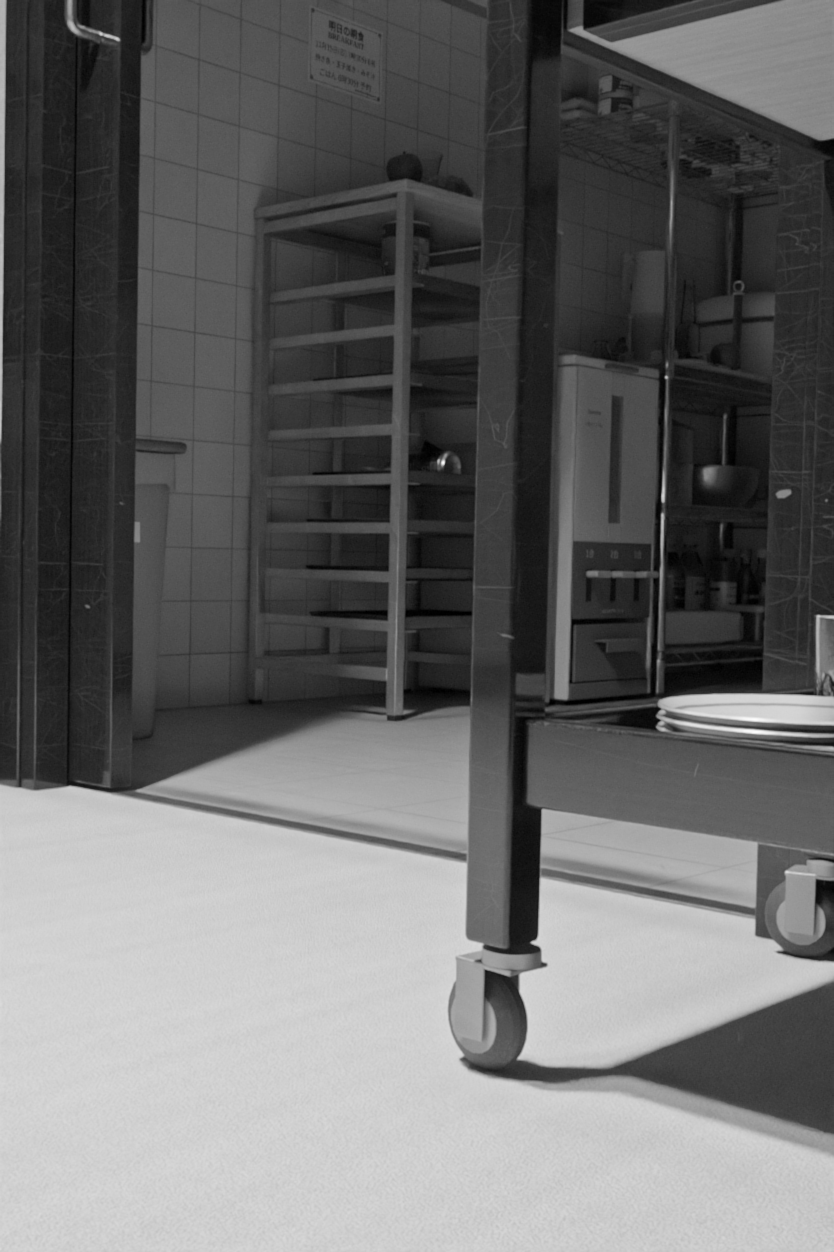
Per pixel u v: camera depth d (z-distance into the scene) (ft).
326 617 9.597
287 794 6.272
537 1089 2.847
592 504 10.387
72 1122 2.632
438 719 9.300
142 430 9.327
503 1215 2.298
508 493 2.802
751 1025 3.272
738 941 3.997
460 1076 2.909
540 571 2.848
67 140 6.182
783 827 2.479
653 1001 3.434
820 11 2.805
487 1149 2.553
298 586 10.328
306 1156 2.506
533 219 2.786
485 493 2.838
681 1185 2.423
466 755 7.636
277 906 4.277
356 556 10.717
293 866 4.830
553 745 2.782
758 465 13.907
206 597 9.751
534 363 2.807
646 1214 2.312
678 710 2.805
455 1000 2.940
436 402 10.261
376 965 3.684
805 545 3.916
